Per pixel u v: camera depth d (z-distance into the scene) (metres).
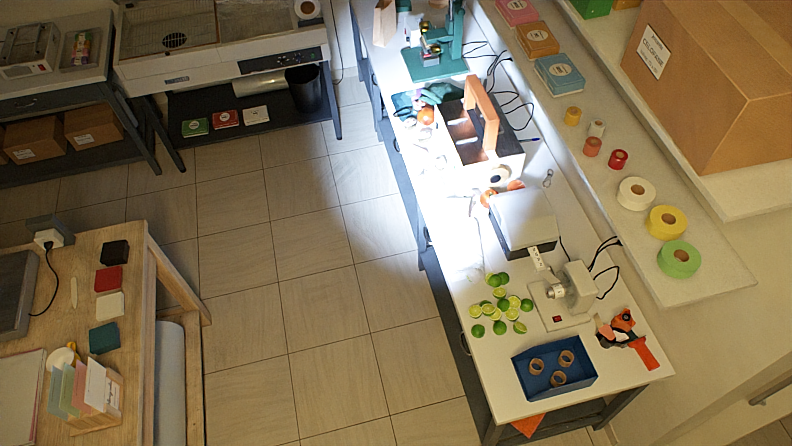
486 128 2.104
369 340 2.824
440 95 2.562
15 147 3.277
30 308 1.998
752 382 1.545
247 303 2.979
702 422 1.995
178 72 2.931
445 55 2.790
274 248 3.185
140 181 3.533
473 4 3.008
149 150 3.409
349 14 3.646
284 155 3.617
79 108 3.673
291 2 3.089
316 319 2.906
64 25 3.125
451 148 2.262
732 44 0.980
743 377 1.501
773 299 1.328
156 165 3.482
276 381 2.716
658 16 1.084
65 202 3.454
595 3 1.337
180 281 2.549
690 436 2.122
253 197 3.417
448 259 2.101
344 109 3.855
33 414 1.758
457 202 2.172
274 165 3.568
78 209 3.416
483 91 2.155
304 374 2.731
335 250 3.160
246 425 2.595
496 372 1.834
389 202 3.350
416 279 3.025
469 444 2.505
